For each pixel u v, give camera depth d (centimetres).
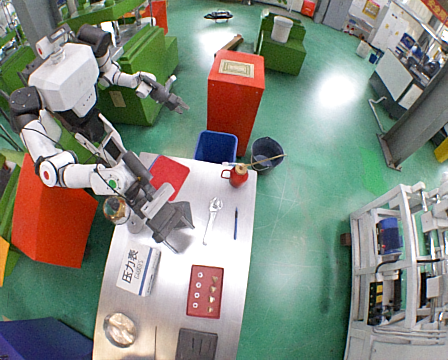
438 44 315.0
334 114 241.2
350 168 199.8
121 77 83.2
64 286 118.9
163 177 85.5
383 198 118.2
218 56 129.7
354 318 114.6
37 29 105.2
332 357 107.7
